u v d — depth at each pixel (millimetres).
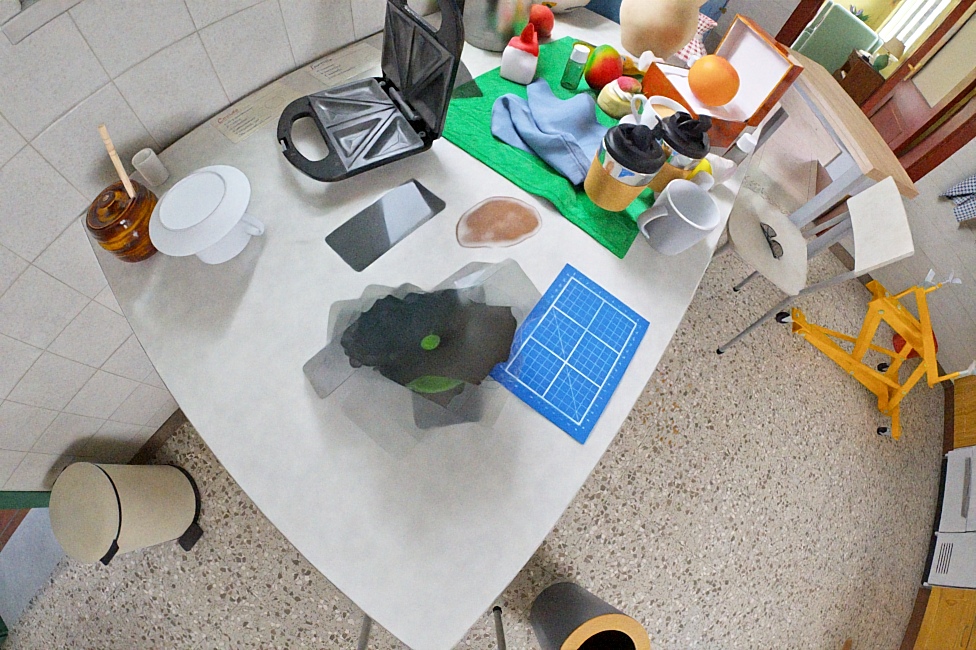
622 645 683
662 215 400
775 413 1192
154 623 667
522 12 556
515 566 292
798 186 1874
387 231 421
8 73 192
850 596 876
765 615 861
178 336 337
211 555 799
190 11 341
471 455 331
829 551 964
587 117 519
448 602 272
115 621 632
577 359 381
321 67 552
